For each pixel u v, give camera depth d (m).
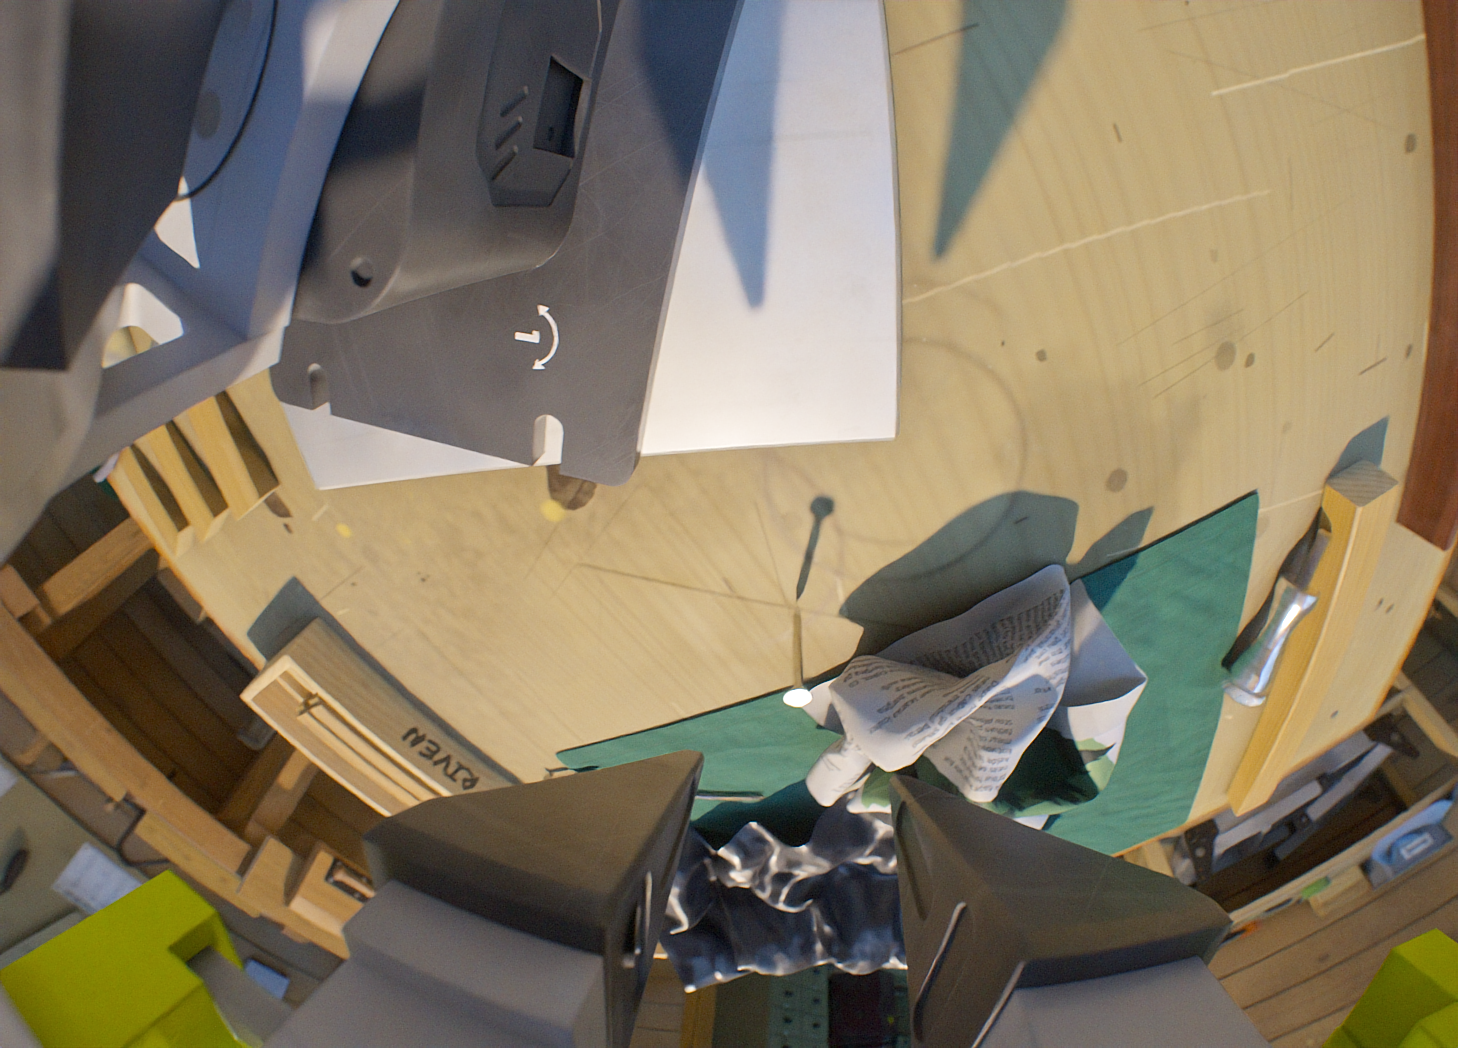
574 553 0.173
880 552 0.164
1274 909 0.663
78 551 0.796
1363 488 0.118
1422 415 0.107
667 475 0.155
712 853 0.278
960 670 0.182
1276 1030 0.529
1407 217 0.075
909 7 0.084
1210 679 0.192
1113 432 0.136
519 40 0.053
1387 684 0.204
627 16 0.075
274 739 1.155
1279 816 0.777
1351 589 0.134
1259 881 0.867
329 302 0.055
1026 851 0.053
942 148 0.102
